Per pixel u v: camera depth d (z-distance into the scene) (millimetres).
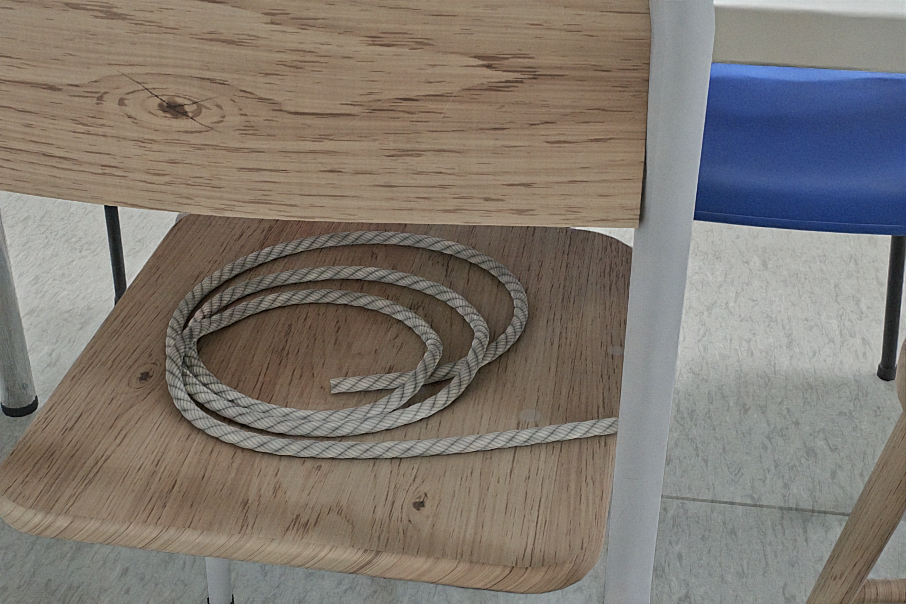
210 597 1229
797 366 1636
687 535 1358
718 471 1451
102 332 833
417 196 490
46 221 1964
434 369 783
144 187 499
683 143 469
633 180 484
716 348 1671
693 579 1301
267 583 1291
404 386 760
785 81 1249
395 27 457
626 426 561
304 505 686
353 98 471
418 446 718
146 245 1900
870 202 1014
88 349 816
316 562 660
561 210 491
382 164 484
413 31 457
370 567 656
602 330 840
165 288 882
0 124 501
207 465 715
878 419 1539
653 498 585
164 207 502
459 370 787
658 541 1349
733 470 1453
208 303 847
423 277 898
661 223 491
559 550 657
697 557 1329
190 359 790
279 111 475
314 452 716
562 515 681
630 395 549
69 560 1318
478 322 823
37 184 511
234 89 473
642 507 586
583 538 665
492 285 889
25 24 476
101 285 1799
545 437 730
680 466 1459
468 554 654
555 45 458
